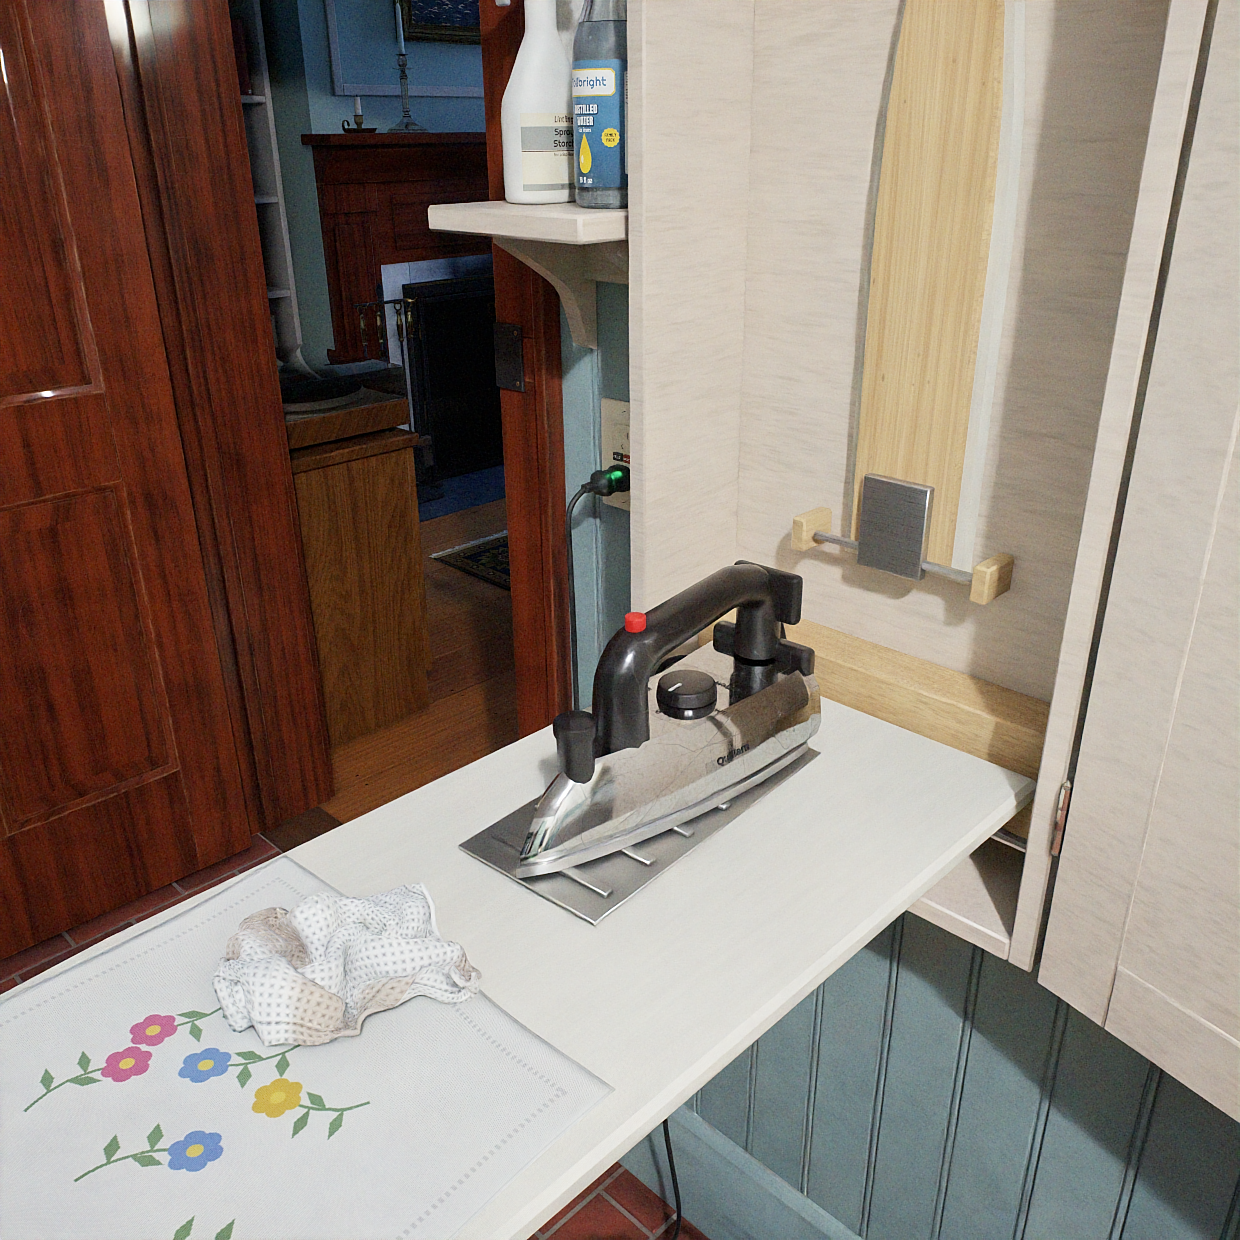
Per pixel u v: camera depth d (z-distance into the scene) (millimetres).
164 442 1874
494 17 1070
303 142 3776
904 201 813
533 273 1125
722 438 1003
